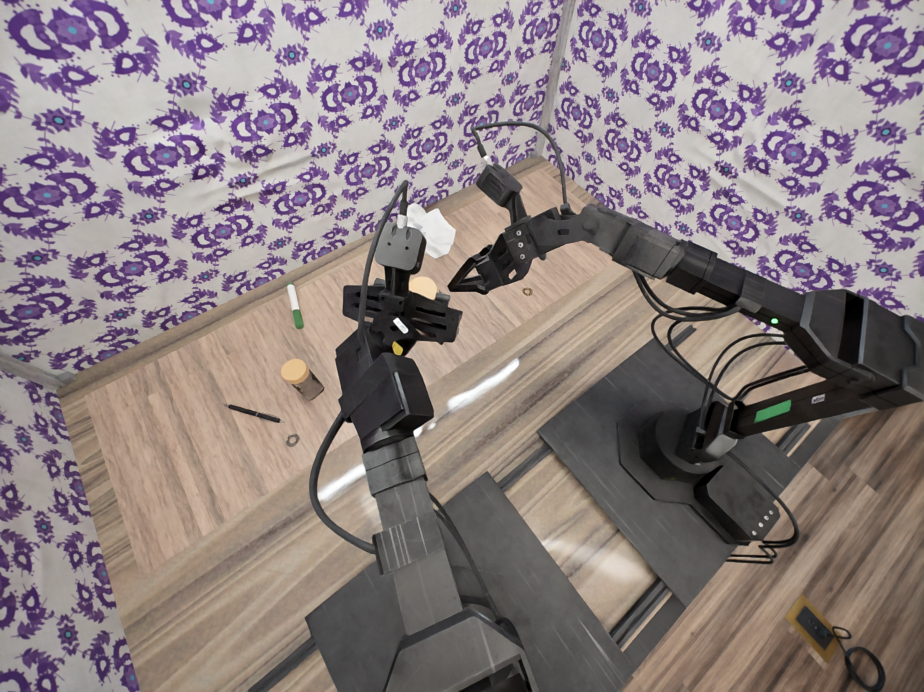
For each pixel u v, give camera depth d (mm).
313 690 582
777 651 1369
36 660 478
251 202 773
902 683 1343
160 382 806
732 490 674
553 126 1131
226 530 680
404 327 404
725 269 407
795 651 1371
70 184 582
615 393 812
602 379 827
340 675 572
